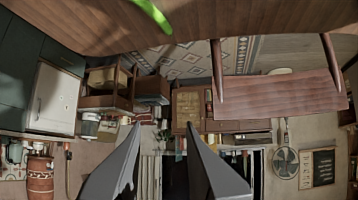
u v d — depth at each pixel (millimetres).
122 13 151
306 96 414
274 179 1996
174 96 2200
